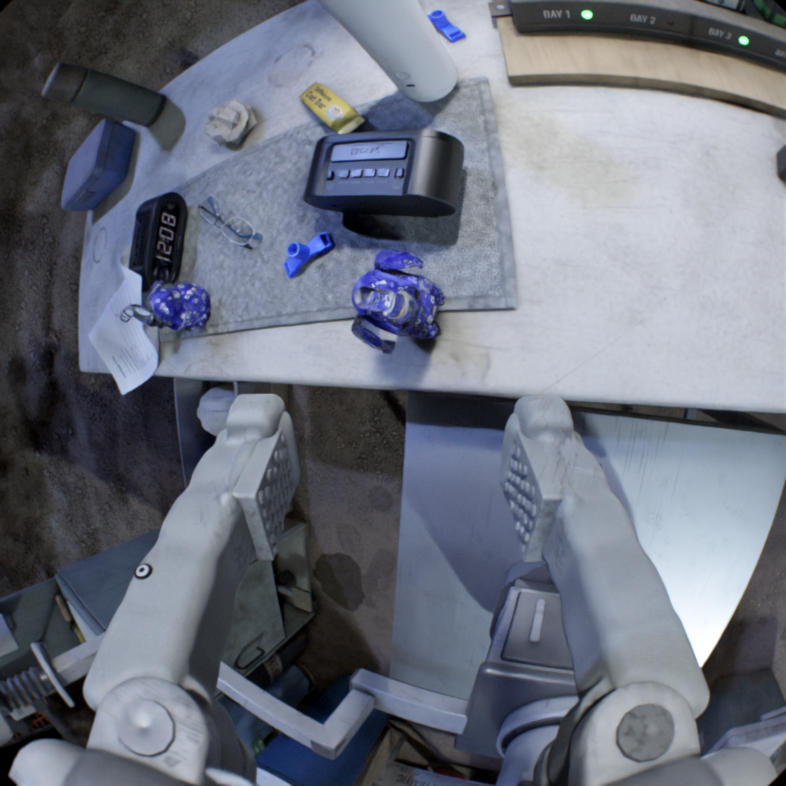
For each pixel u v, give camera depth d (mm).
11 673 468
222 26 712
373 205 316
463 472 473
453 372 345
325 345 397
